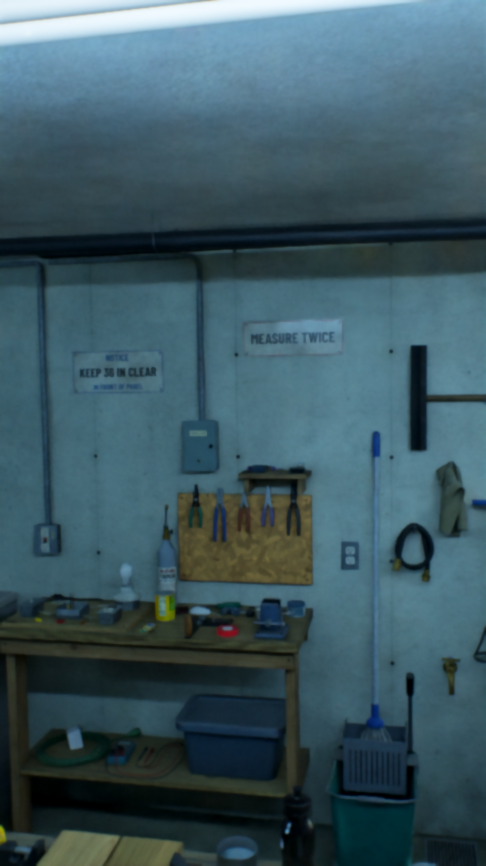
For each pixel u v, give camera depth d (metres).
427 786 3.222
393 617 3.199
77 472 3.422
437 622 3.165
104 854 1.764
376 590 3.123
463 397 3.048
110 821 3.368
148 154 1.817
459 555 3.129
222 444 3.286
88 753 3.293
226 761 3.066
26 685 3.225
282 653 2.877
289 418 3.222
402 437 3.139
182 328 3.283
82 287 3.356
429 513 3.140
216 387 3.273
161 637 2.933
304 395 3.203
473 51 1.260
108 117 1.552
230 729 3.013
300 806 1.695
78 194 2.205
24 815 3.206
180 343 3.289
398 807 2.810
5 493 3.497
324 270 3.150
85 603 3.187
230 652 2.915
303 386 3.201
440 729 3.195
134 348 3.330
